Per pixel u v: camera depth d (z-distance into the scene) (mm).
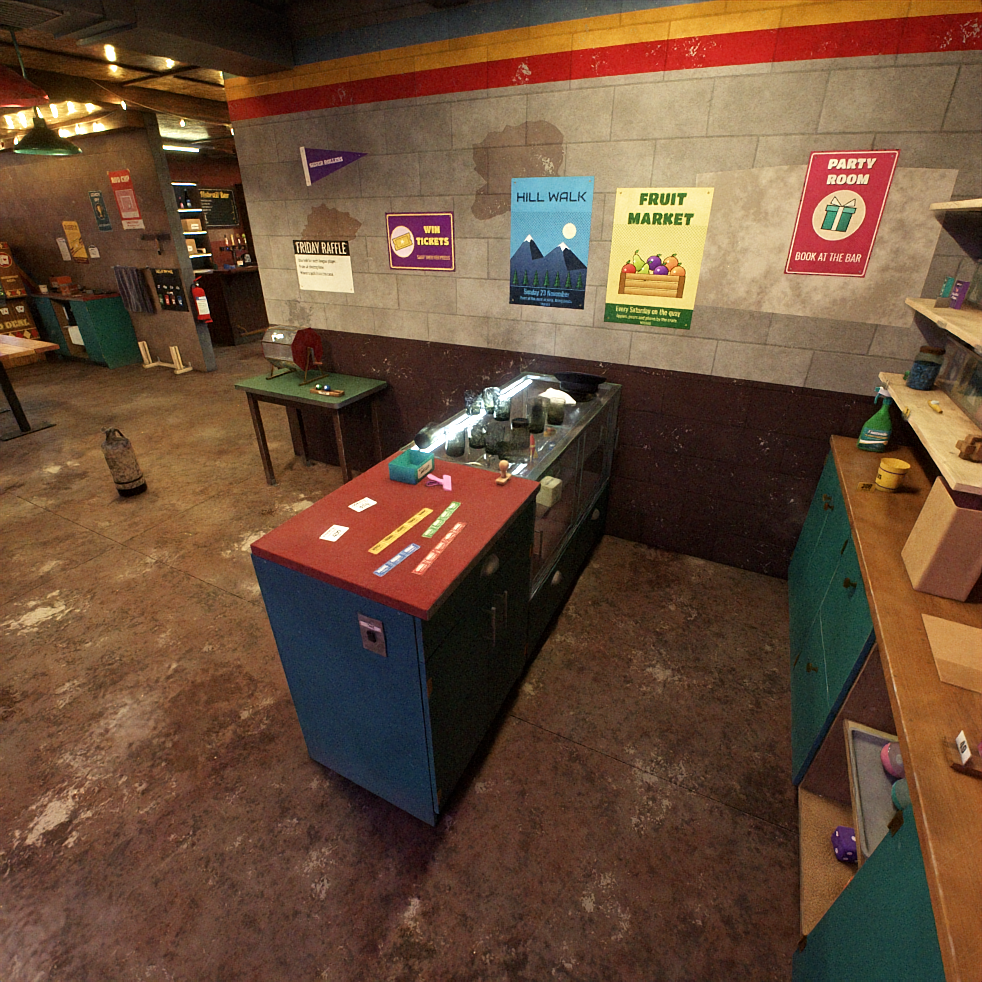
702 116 2007
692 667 2180
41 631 2346
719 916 1382
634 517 2956
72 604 2516
